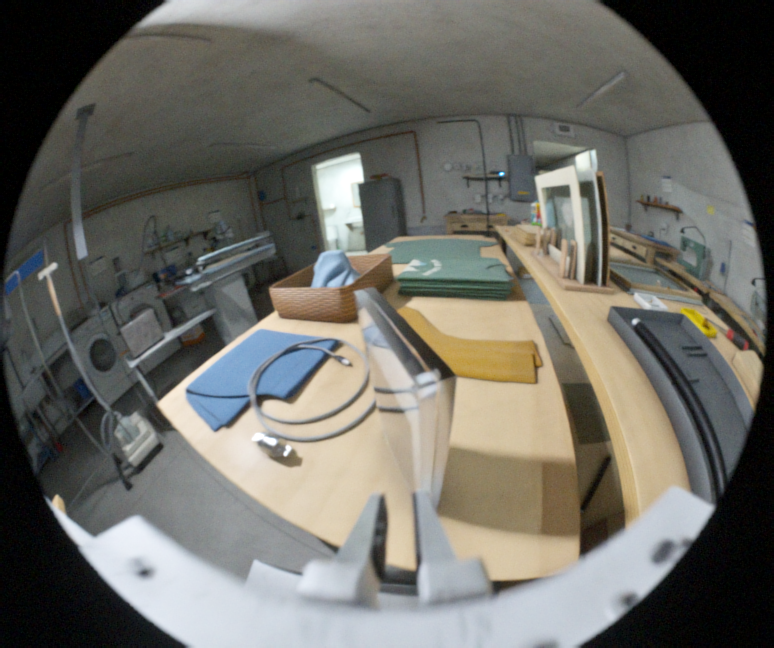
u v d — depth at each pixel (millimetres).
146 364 1816
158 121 808
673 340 191
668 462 68
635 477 85
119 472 590
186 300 2871
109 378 1288
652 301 315
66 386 825
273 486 224
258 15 310
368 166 3223
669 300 304
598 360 230
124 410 1244
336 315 594
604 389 190
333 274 717
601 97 832
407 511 192
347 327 582
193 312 2749
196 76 596
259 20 357
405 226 3520
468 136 2517
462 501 192
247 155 2765
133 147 868
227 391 376
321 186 5574
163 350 2066
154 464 847
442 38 769
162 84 444
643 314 261
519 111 1932
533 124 2053
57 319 770
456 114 2371
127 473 681
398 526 177
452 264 768
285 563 532
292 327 620
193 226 2909
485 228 2725
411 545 156
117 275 1667
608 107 932
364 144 3053
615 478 400
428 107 2168
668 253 1133
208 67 575
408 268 759
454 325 526
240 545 565
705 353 116
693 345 147
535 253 698
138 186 1688
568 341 1137
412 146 2860
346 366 441
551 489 170
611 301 360
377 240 3437
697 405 69
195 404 354
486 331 485
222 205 3375
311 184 3672
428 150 2819
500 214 2567
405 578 488
